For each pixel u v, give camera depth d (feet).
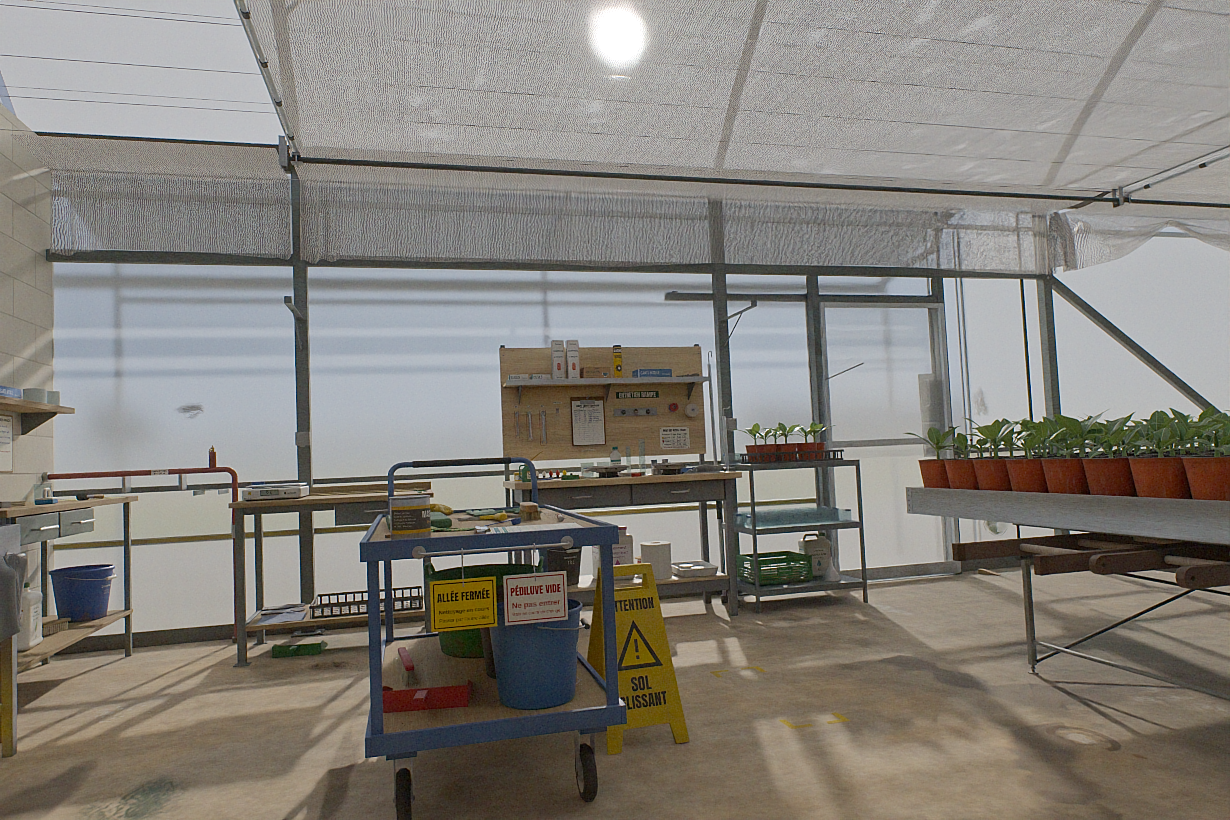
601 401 16.872
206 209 15.258
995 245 19.796
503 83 12.079
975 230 19.674
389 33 10.516
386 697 7.322
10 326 13.485
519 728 6.877
